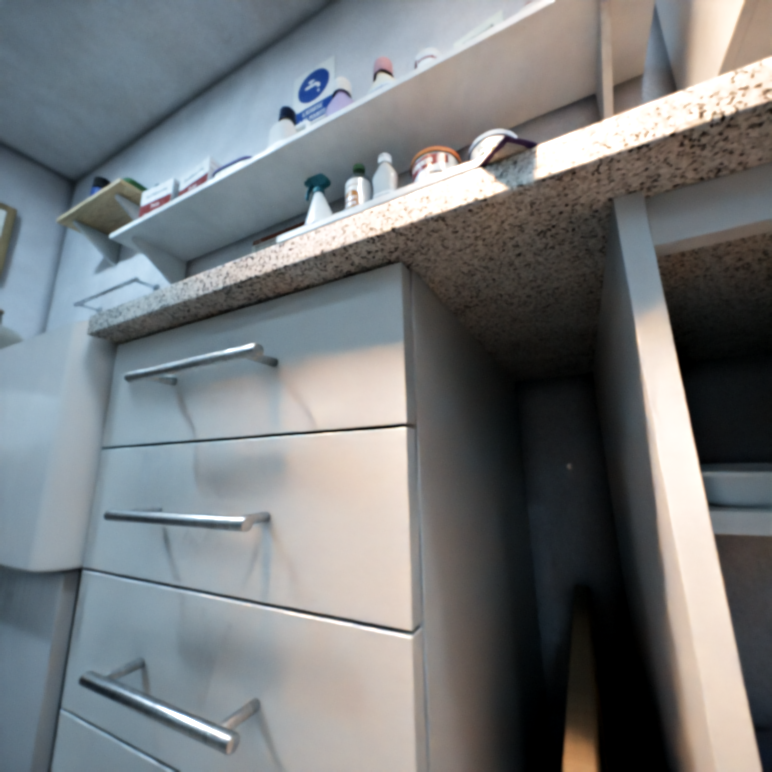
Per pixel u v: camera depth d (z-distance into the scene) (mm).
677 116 201
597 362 581
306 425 323
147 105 1807
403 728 238
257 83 1549
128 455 438
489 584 429
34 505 448
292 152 1009
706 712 180
